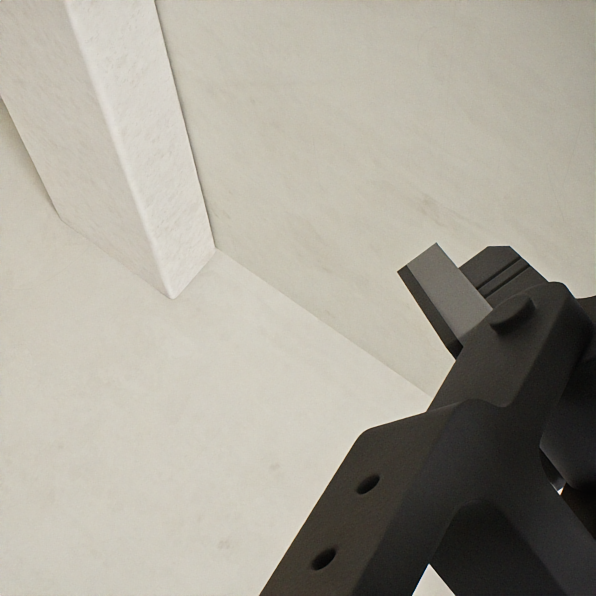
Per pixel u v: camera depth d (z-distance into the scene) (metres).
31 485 0.735
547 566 0.108
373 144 0.516
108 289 0.780
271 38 0.504
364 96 0.488
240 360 0.747
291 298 0.755
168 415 0.740
